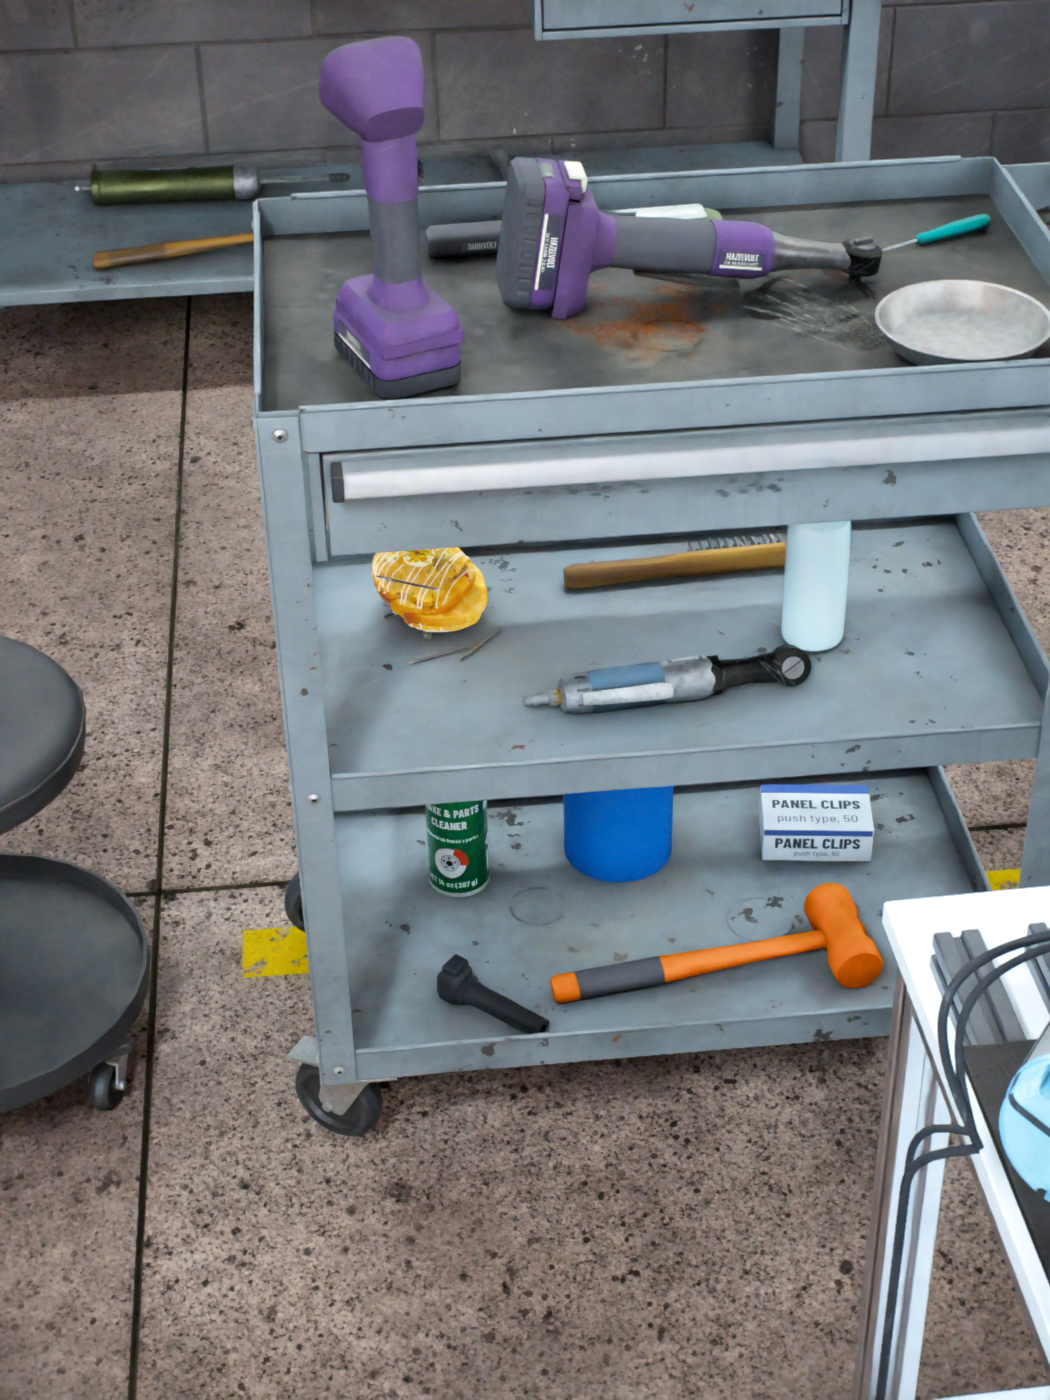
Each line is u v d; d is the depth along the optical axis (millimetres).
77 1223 2241
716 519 1877
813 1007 2283
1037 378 1827
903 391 1821
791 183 2161
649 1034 2219
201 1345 2117
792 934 2373
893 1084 1541
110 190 3729
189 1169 2296
